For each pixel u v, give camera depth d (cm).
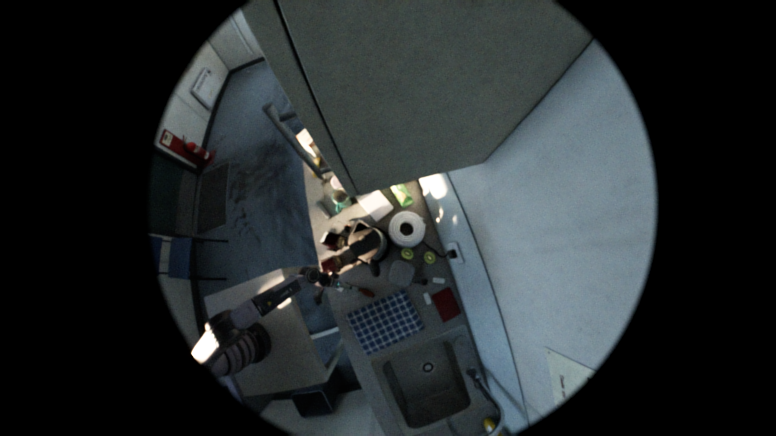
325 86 9.9
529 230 27.5
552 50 10.2
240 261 144.6
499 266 39.5
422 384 71.1
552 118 17.5
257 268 145.2
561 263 21.5
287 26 5.6
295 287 42.4
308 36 6.5
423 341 65.6
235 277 138.6
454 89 13.7
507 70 12.4
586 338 16.4
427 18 7.3
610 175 12.4
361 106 12.8
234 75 239.7
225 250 145.4
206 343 22.3
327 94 10.6
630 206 10.7
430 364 75.3
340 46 7.7
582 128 14.1
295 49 7.4
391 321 67.3
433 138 20.8
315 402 92.0
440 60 10.5
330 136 15.2
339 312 67.0
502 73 12.7
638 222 10.0
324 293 146.3
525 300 31.4
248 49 216.7
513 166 27.6
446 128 19.5
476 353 64.7
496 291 43.0
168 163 118.5
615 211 12.5
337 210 73.9
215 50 181.5
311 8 5.2
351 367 125.8
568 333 20.0
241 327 27.2
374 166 22.9
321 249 74.8
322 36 6.8
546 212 23.0
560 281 21.9
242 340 44.6
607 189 13.1
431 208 80.2
